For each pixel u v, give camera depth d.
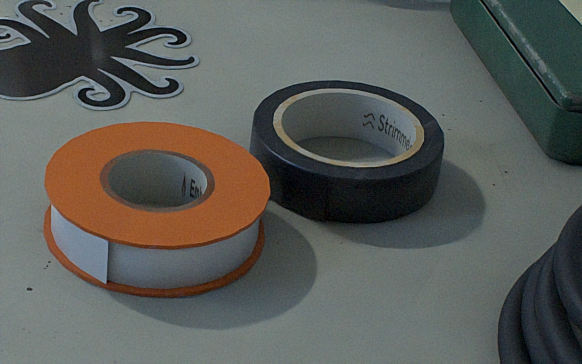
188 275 0.406
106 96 0.487
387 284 0.417
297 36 0.528
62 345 0.388
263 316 0.402
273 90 0.497
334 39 0.528
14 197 0.439
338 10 0.546
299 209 0.439
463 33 0.533
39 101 0.483
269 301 0.407
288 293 0.411
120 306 0.402
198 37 0.523
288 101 0.462
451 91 0.504
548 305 0.381
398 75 0.510
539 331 0.384
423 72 0.513
